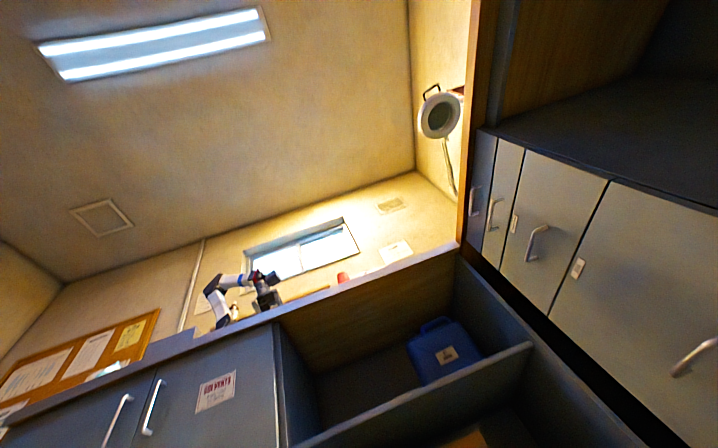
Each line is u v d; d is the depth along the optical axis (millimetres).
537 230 645
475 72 685
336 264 1891
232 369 854
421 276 1094
